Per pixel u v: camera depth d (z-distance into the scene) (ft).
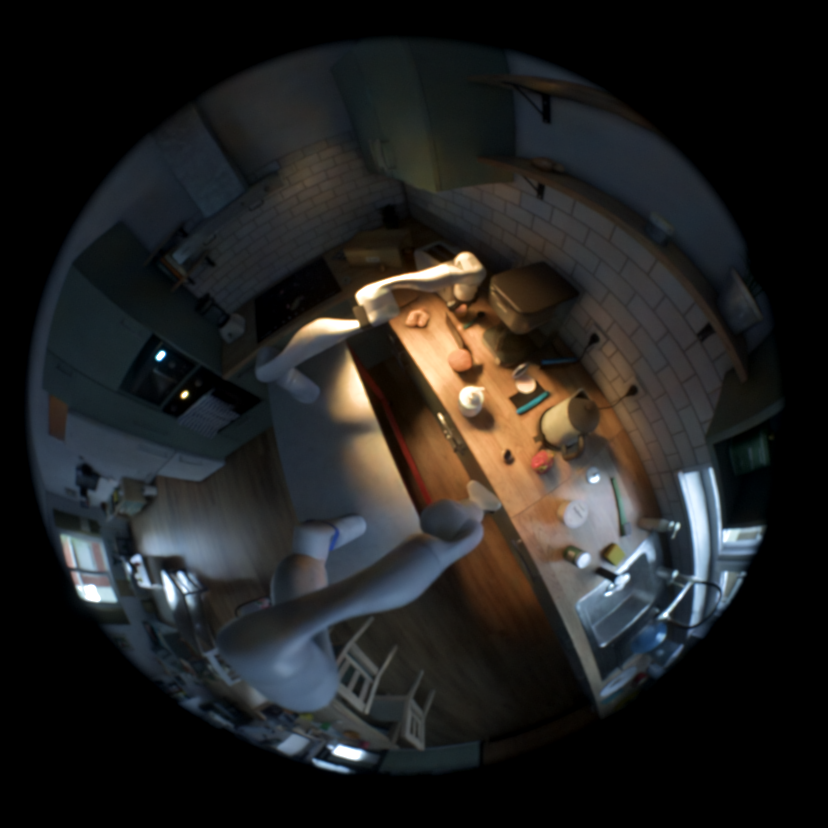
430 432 5.748
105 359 1.549
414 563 0.751
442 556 0.836
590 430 1.742
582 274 1.809
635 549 1.618
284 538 5.385
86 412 1.531
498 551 4.470
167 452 4.190
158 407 3.269
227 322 3.701
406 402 6.124
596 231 1.272
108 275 0.923
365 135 1.542
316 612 0.446
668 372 1.268
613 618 1.459
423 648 3.721
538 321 1.970
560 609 1.631
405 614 4.223
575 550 1.724
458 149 1.200
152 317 2.116
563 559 1.898
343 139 2.180
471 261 1.935
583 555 1.569
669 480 1.490
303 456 2.855
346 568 2.278
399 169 1.764
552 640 3.042
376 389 4.990
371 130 1.375
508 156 1.228
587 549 1.857
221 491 6.229
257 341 3.857
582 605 1.553
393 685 3.162
